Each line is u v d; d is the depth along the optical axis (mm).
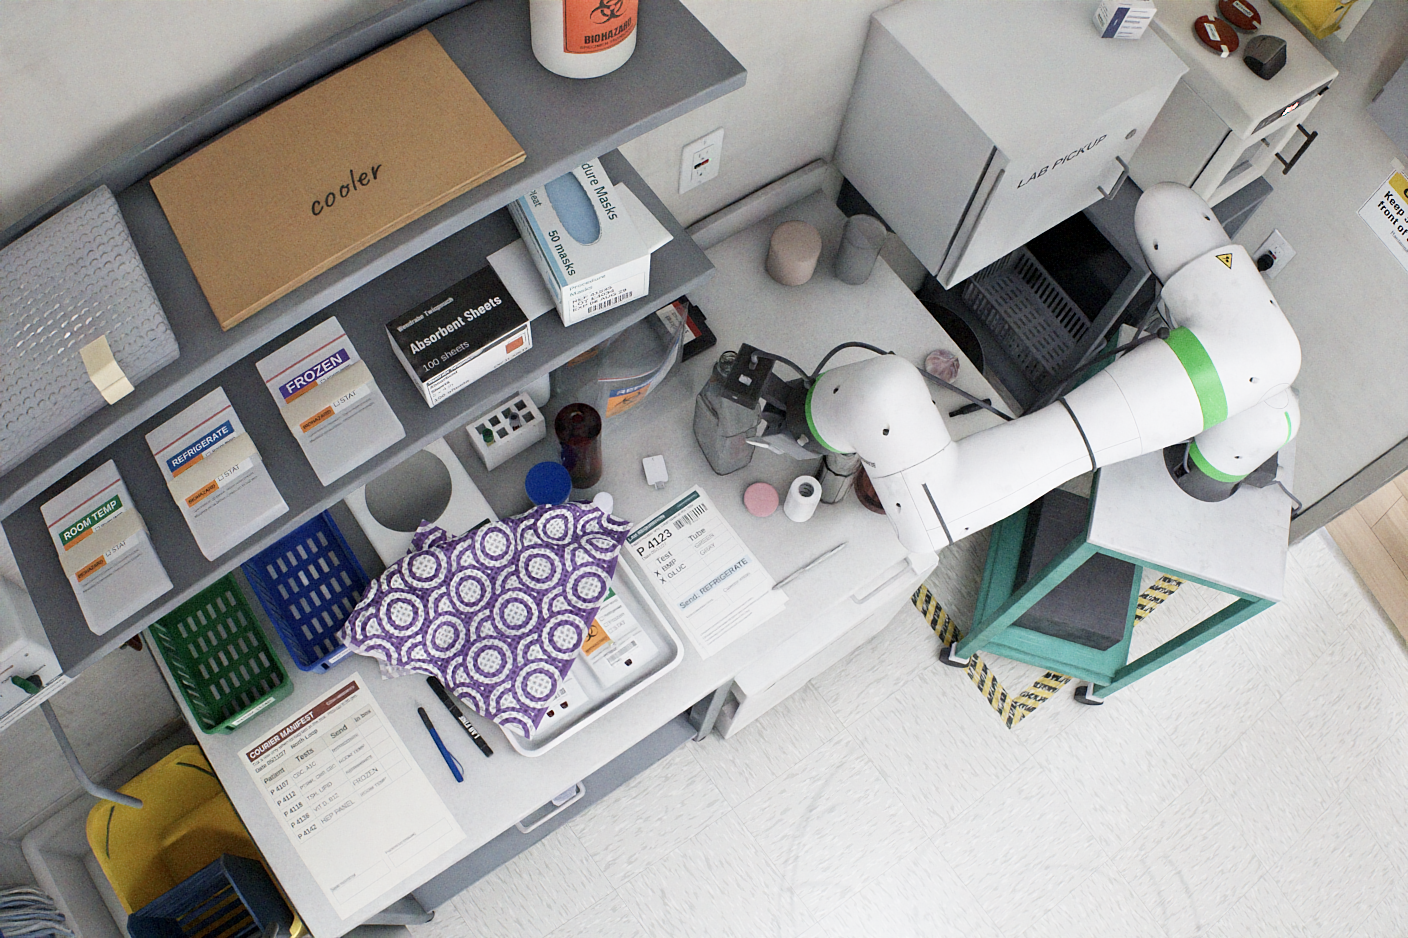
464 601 1569
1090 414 1280
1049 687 2598
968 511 1297
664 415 1736
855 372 1295
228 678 1515
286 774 1483
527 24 981
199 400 1149
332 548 1601
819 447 1402
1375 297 2137
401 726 1529
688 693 1595
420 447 1203
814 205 1901
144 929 1724
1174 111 1917
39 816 1945
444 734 1533
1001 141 1507
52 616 1069
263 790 1470
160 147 871
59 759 1813
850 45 1602
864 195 1876
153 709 1933
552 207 1208
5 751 1639
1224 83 1783
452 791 1507
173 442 1128
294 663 1538
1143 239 1345
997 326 2691
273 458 1163
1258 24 1837
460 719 1531
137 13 788
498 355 1207
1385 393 2252
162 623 1508
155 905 1761
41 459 786
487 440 1604
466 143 913
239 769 1475
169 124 922
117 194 876
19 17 699
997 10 1593
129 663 1725
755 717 2443
